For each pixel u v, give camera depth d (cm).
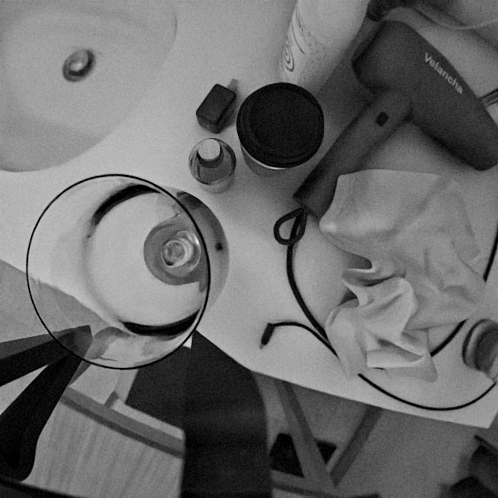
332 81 31.0
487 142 26.1
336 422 121.5
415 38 22.6
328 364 32.2
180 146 30.8
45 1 38.4
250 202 31.3
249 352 31.8
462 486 54.0
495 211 32.2
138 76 44.0
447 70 23.3
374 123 26.0
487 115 25.3
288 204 31.4
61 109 44.2
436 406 32.9
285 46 25.6
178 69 30.5
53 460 33.4
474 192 32.0
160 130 30.7
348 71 31.0
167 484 33.9
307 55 22.2
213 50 30.5
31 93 43.8
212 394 7.0
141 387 93.0
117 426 34.5
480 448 56.8
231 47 30.5
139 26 41.4
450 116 25.4
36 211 30.6
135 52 43.7
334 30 17.8
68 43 43.5
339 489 110.8
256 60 30.7
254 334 31.8
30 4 38.2
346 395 32.4
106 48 43.8
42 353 10.2
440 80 23.5
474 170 31.9
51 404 10.4
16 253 30.6
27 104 43.7
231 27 30.4
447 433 75.9
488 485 48.6
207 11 30.3
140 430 36.1
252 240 31.4
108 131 44.1
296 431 54.1
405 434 93.6
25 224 30.6
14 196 30.4
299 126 20.6
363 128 26.3
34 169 40.4
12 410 9.3
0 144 42.1
